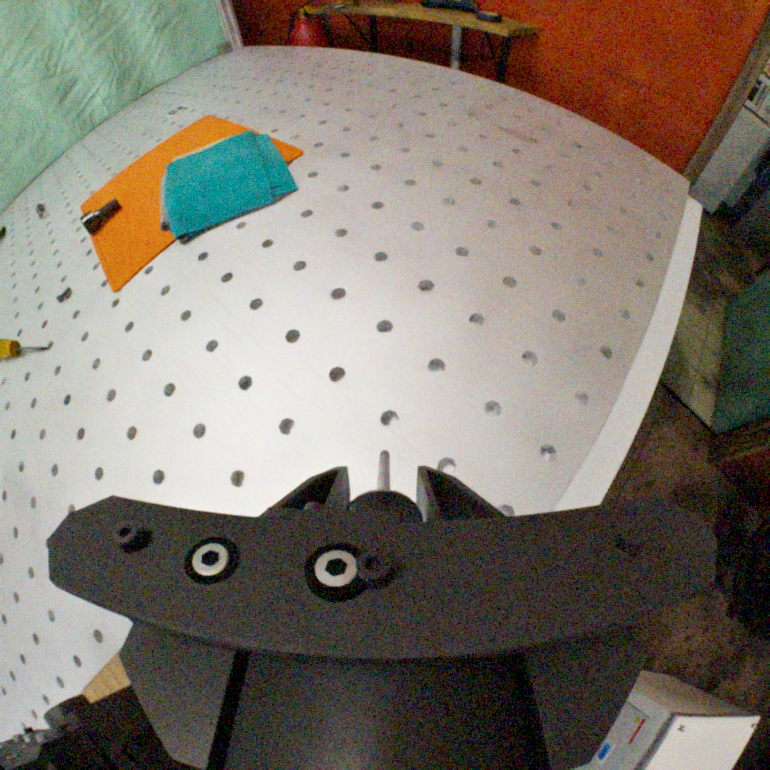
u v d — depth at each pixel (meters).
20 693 0.117
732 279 1.348
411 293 0.264
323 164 0.343
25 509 0.201
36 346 0.275
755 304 0.975
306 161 0.349
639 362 0.236
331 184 0.326
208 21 0.578
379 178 0.326
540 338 0.244
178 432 0.229
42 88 0.370
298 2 0.716
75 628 0.162
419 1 0.555
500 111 0.394
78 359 0.261
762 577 0.669
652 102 0.434
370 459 0.217
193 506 0.207
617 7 0.311
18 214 0.441
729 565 0.809
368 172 0.331
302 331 0.256
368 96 0.422
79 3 0.270
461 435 0.220
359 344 0.249
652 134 0.492
